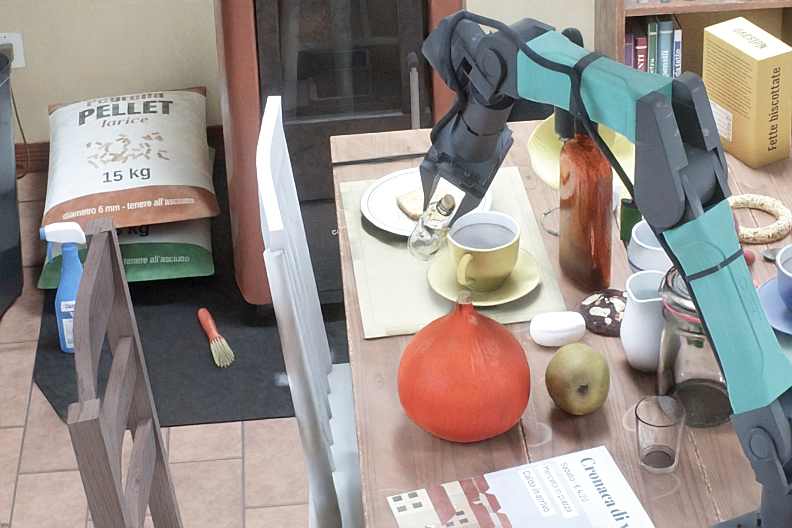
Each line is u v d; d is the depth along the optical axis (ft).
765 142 8.625
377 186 8.505
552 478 6.681
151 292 12.889
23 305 12.838
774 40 8.587
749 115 8.561
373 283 7.892
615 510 6.503
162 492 7.570
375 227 8.297
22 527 10.698
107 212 12.446
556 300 7.707
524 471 6.725
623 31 13.366
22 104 14.312
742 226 8.197
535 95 6.452
